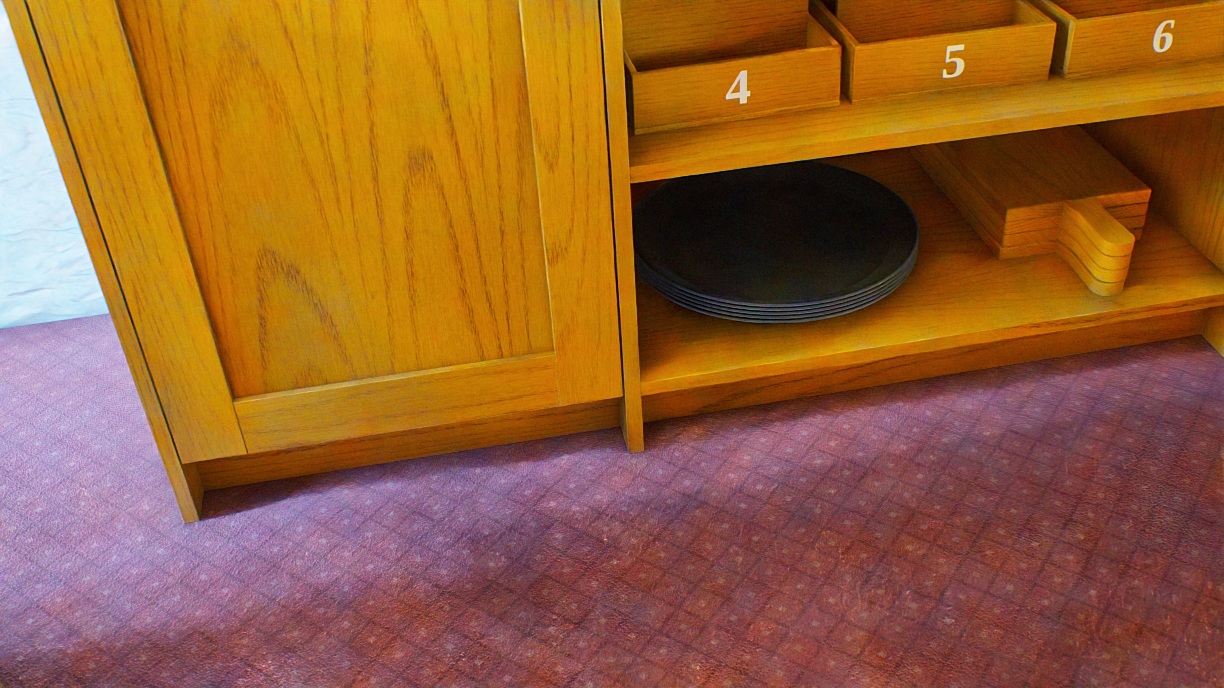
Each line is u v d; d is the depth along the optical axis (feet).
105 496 4.542
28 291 5.444
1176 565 3.960
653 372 4.436
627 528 4.254
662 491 4.397
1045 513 4.192
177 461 4.232
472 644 3.869
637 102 4.017
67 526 4.419
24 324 5.533
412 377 4.202
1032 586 3.928
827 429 4.622
